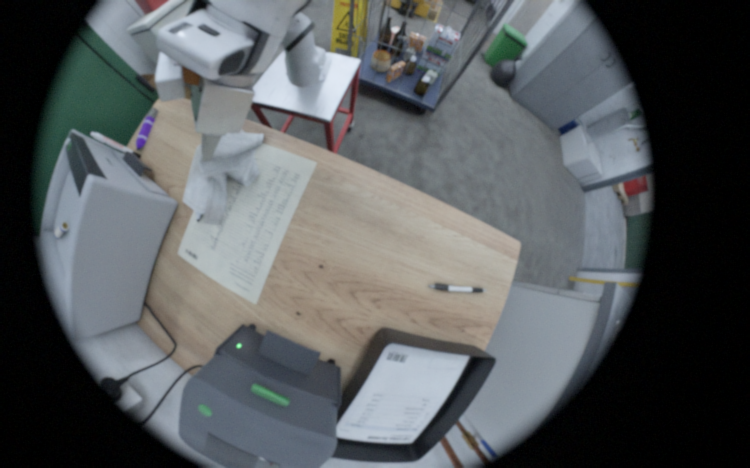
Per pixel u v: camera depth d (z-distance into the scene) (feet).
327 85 1.967
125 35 1.708
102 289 0.449
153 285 0.830
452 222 0.986
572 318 0.653
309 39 1.430
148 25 1.526
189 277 0.867
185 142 1.092
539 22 2.644
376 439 0.562
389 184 1.035
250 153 1.035
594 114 2.973
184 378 0.629
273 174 1.035
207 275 0.879
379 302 0.874
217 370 0.432
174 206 0.926
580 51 1.639
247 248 0.927
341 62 2.082
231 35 0.339
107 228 0.491
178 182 1.015
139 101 1.129
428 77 3.123
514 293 1.441
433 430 0.537
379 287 0.894
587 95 2.329
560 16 1.670
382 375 0.716
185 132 1.114
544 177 3.779
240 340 0.667
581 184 3.764
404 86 3.607
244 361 0.549
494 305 0.851
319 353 0.654
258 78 4.307
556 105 3.463
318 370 0.677
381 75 3.673
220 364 0.470
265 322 0.829
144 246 0.749
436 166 3.730
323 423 0.368
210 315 0.817
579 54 1.724
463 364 0.714
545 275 3.076
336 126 3.915
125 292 0.613
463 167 3.746
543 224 3.427
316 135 3.849
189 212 0.968
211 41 0.300
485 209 3.509
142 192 0.684
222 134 0.675
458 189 3.611
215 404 0.295
